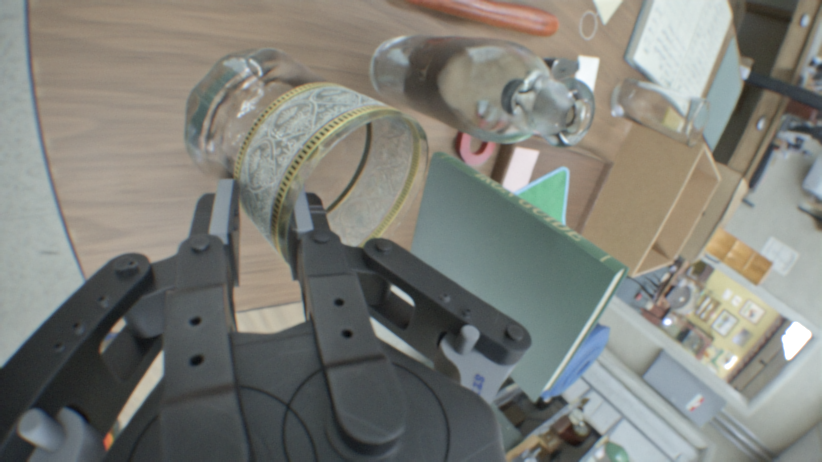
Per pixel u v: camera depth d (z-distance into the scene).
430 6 0.194
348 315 0.061
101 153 0.112
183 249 0.057
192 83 0.134
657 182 0.487
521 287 0.231
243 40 0.141
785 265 1.915
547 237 0.208
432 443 0.053
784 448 1.914
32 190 0.337
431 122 0.273
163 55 0.113
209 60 0.134
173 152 0.147
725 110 0.833
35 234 0.373
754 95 1.881
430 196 0.306
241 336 0.052
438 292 0.086
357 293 0.067
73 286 0.495
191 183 0.166
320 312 0.058
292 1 0.145
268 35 0.149
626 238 0.539
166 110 0.131
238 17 0.131
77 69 0.081
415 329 0.091
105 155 0.115
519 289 0.232
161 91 0.123
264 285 0.249
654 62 0.414
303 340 0.058
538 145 0.379
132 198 0.139
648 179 0.498
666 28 0.382
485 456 0.055
